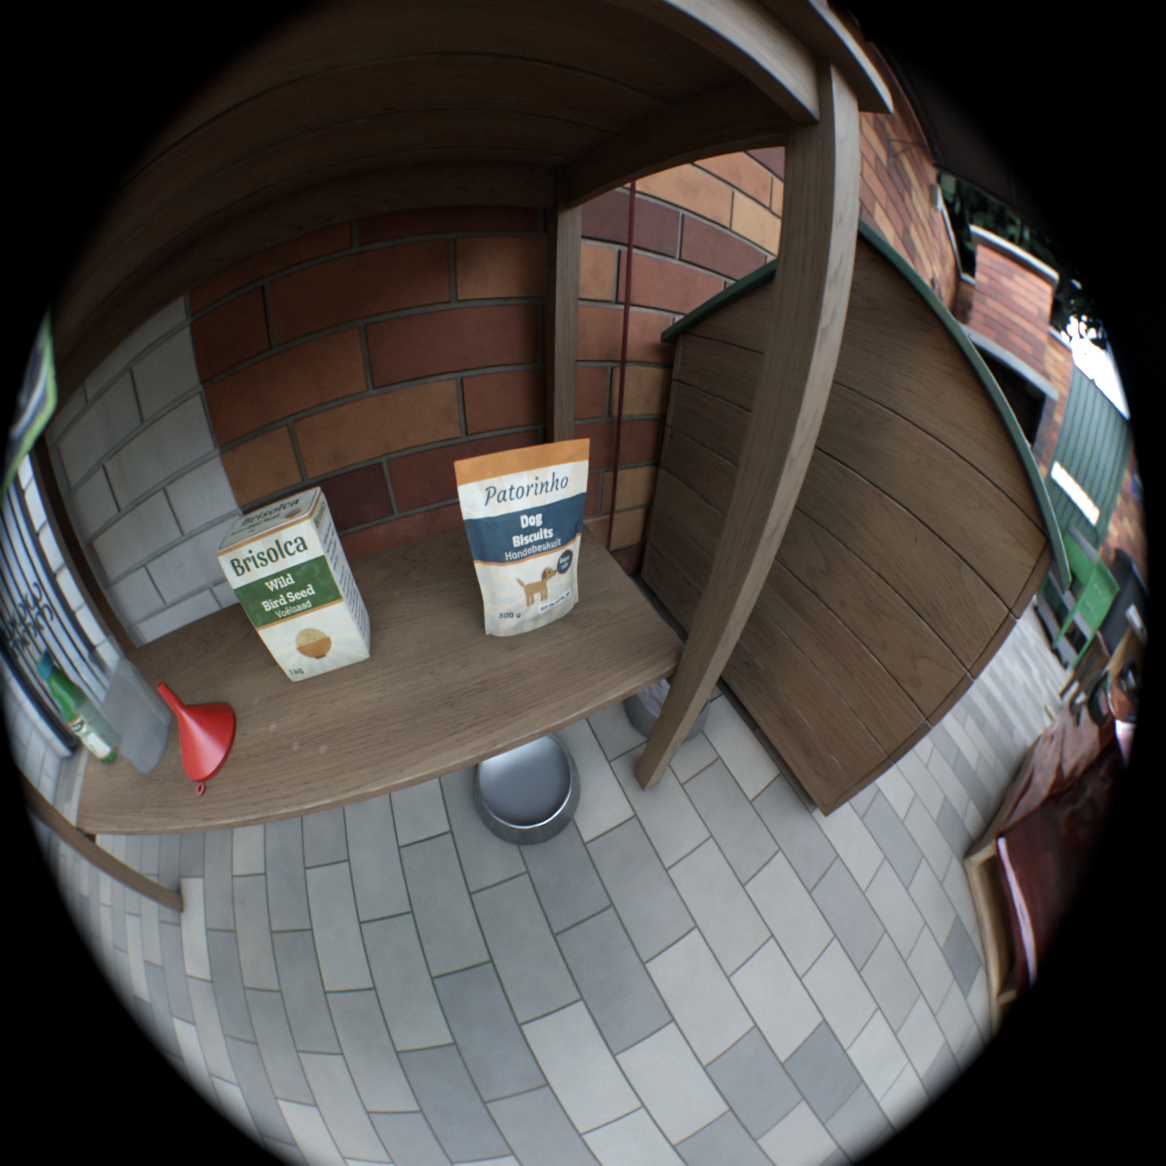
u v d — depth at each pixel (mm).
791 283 142
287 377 348
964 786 412
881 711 339
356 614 347
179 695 270
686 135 147
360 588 456
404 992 282
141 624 329
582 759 598
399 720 318
